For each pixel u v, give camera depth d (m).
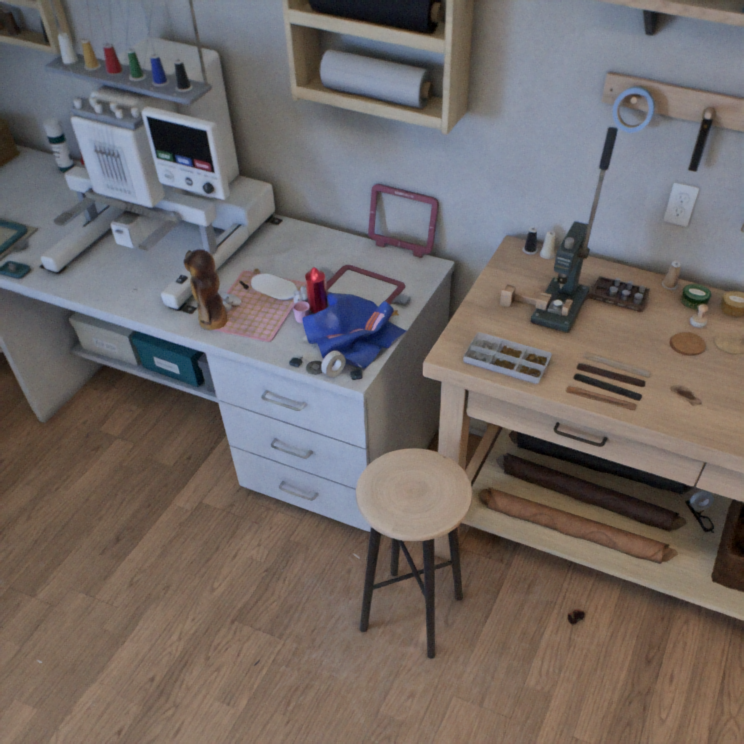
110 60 2.176
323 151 2.500
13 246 2.554
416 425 2.823
